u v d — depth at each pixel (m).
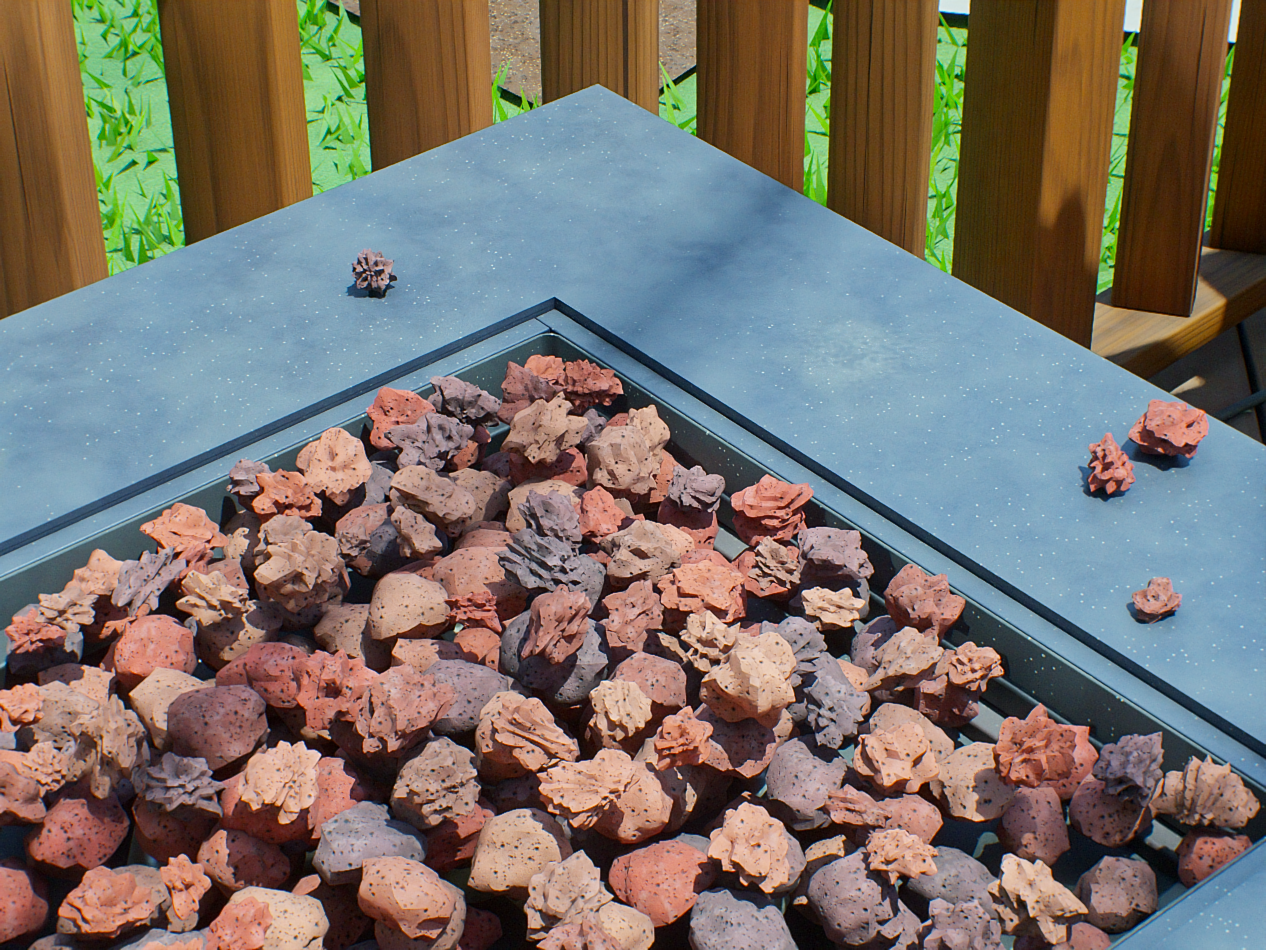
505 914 1.064
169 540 1.171
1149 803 1.061
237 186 1.589
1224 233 2.485
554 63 1.771
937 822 1.013
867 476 1.202
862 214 2.052
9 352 1.293
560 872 0.955
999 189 2.172
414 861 0.974
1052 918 0.975
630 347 1.294
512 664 1.078
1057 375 1.267
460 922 0.977
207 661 1.125
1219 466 1.206
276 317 1.316
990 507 1.182
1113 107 2.158
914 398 1.253
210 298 1.331
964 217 2.215
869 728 1.065
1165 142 2.311
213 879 1.006
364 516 1.209
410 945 0.968
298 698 1.022
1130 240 2.373
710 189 1.415
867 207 2.047
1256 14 2.358
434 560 1.148
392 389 1.245
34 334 1.306
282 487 1.183
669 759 1.001
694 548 1.154
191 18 1.532
